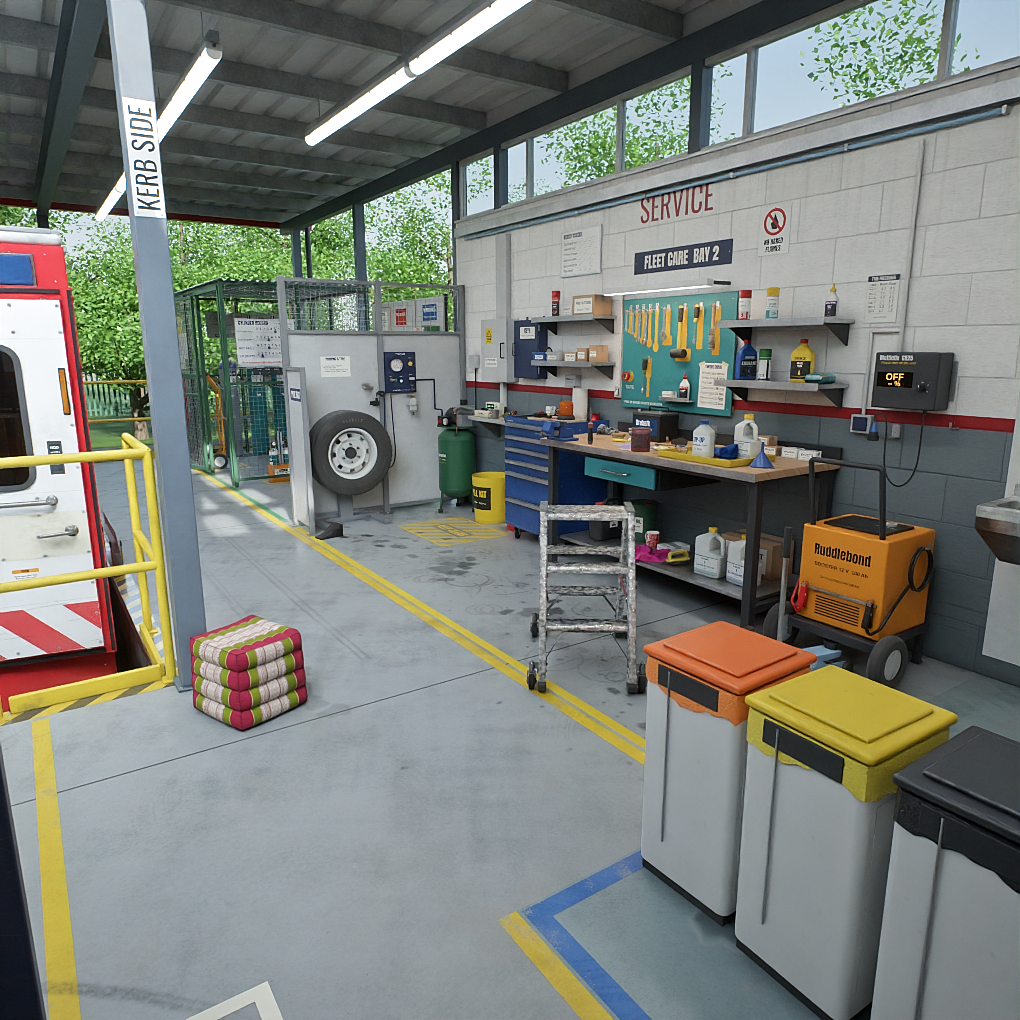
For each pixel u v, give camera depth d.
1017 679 3.257
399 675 3.391
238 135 7.000
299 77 5.349
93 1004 1.695
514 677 3.365
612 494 5.373
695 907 1.983
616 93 4.886
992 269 3.143
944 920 1.354
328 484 6.016
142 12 2.733
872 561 3.228
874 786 1.478
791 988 1.713
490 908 1.982
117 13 2.692
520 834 2.282
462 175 6.664
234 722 2.882
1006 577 3.240
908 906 1.409
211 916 1.956
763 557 4.008
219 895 2.031
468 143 6.438
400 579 4.793
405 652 3.646
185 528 3.139
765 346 4.133
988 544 3.038
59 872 2.121
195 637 3.022
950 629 3.473
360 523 6.321
